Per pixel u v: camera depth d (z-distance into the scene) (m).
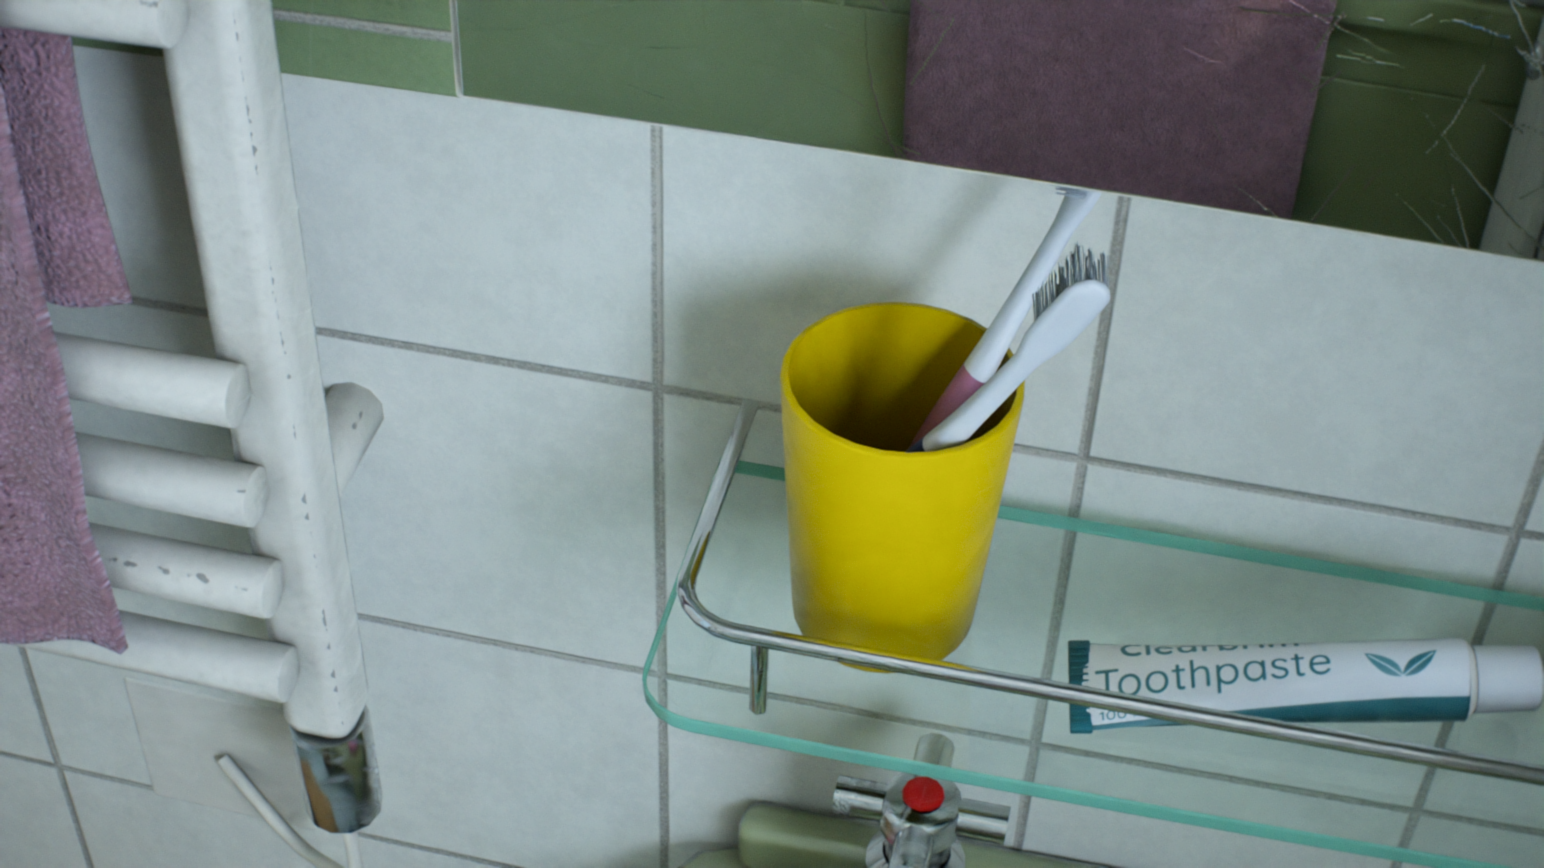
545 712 0.906
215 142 0.645
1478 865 0.640
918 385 0.693
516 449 0.809
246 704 0.950
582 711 0.900
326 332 0.792
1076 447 0.747
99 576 0.744
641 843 0.950
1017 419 0.643
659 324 0.753
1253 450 0.730
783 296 0.733
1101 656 0.697
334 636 0.792
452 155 0.725
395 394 0.804
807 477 0.648
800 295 0.731
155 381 0.695
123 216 0.777
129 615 0.797
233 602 0.754
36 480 0.724
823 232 0.712
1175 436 0.734
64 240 0.688
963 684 0.650
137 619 0.795
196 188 0.660
